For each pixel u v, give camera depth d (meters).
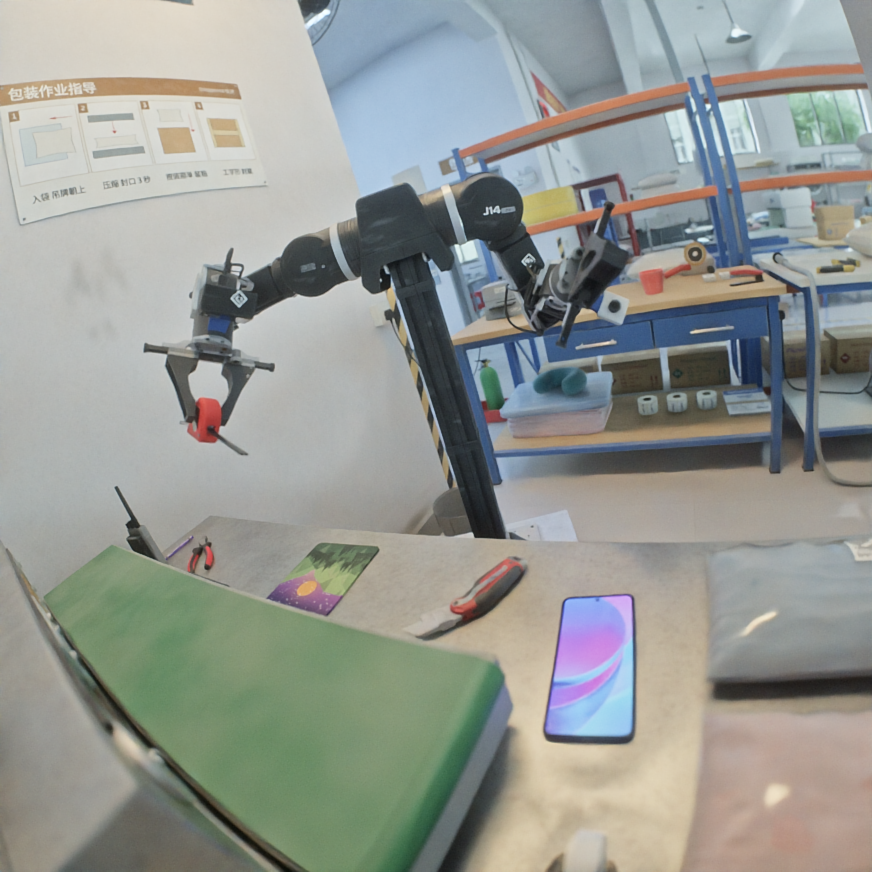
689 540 1.406
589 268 0.393
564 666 0.358
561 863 0.202
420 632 0.448
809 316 1.213
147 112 0.851
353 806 0.206
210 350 0.523
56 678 0.162
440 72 4.131
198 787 0.235
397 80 4.378
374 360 1.670
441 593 0.517
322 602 0.561
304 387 1.361
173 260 0.974
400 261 0.665
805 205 3.376
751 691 0.265
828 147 5.233
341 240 0.641
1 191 0.570
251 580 0.668
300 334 1.355
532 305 0.634
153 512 0.915
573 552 0.508
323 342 1.442
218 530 0.896
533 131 1.945
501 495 2.135
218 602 0.451
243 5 1.063
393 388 1.763
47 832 0.078
